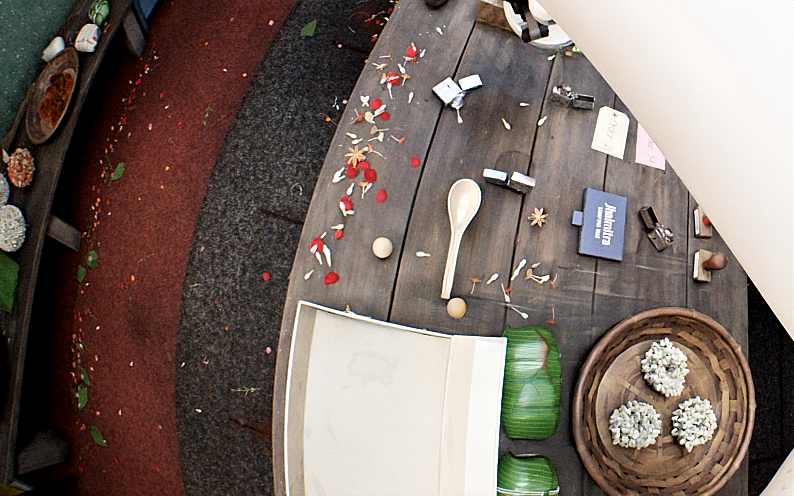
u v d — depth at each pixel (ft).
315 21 3.616
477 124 2.104
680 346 2.249
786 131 0.269
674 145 0.328
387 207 1.699
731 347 2.242
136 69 1.840
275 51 3.238
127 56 1.704
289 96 3.247
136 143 1.803
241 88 2.904
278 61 3.241
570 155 2.352
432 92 2.014
